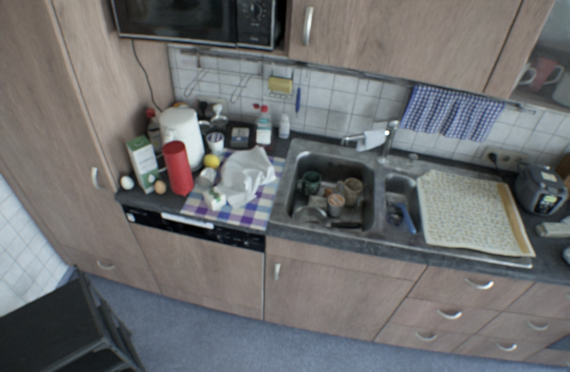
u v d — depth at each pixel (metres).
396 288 1.273
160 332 1.741
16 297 1.511
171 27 0.931
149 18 0.928
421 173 1.407
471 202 1.292
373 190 1.328
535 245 1.142
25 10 0.748
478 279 1.138
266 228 1.147
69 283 1.200
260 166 1.327
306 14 0.857
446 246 1.135
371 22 0.853
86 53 0.913
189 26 0.919
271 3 0.840
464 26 0.801
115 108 1.119
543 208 1.220
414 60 0.897
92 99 0.987
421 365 1.680
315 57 0.956
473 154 1.440
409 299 1.315
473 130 1.309
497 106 1.207
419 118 1.318
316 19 0.878
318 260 1.238
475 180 1.382
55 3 0.751
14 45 0.831
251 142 1.483
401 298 1.320
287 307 1.570
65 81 0.889
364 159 1.443
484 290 1.179
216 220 1.165
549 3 0.706
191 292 1.685
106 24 0.969
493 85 0.888
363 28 0.868
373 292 1.325
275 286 1.445
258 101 1.491
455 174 1.410
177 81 1.498
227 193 1.240
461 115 1.275
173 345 1.696
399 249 1.110
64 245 1.677
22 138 1.115
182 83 1.500
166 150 1.045
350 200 1.443
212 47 1.018
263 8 0.853
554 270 1.060
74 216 1.419
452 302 1.276
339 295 1.392
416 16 0.815
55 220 1.496
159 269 1.580
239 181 1.244
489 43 0.813
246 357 1.683
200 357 1.663
